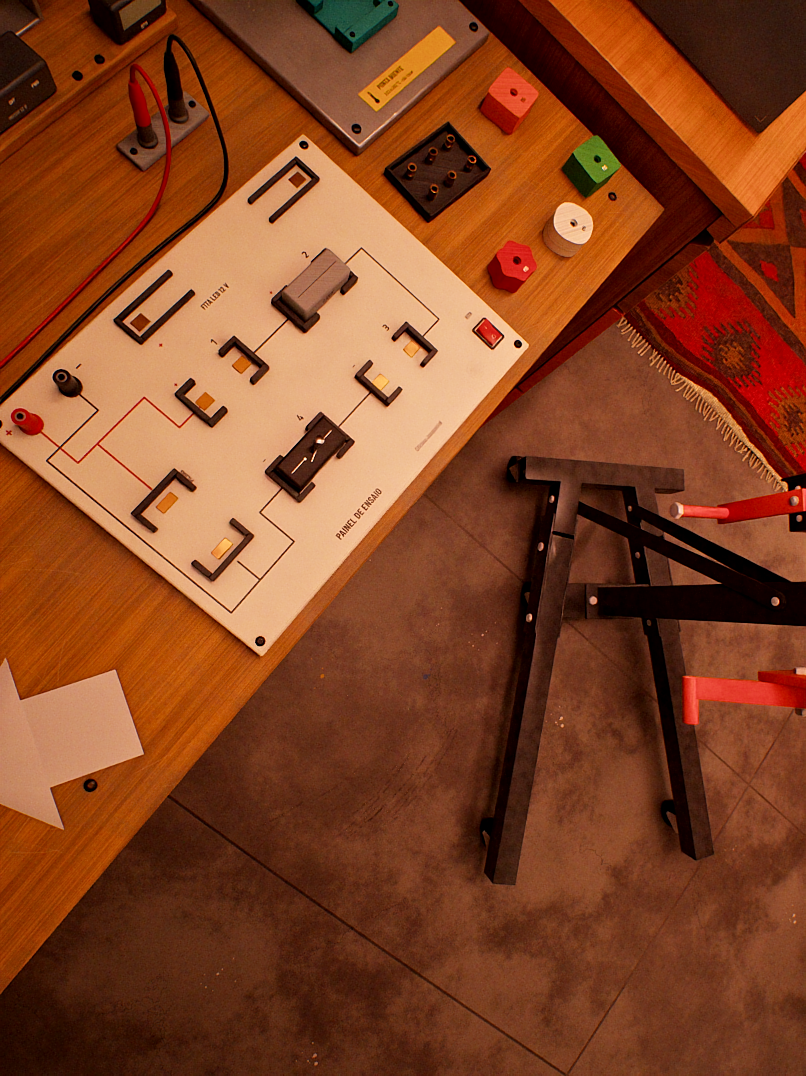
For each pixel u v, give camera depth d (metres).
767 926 1.585
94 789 0.415
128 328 0.425
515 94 0.522
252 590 0.437
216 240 0.450
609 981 1.459
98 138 0.449
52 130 0.441
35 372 0.426
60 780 0.409
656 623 1.398
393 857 1.351
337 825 1.326
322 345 0.464
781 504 0.778
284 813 1.300
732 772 1.591
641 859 1.505
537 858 1.436
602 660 1.517
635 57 0.521
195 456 0.434
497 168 0.533
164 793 0.427
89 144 0.447
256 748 1.297
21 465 0.420
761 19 0.474
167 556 0.425
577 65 0.537
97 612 0.425
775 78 0.500
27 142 0.435
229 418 0.442
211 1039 1.227
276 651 0.454
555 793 1.460
